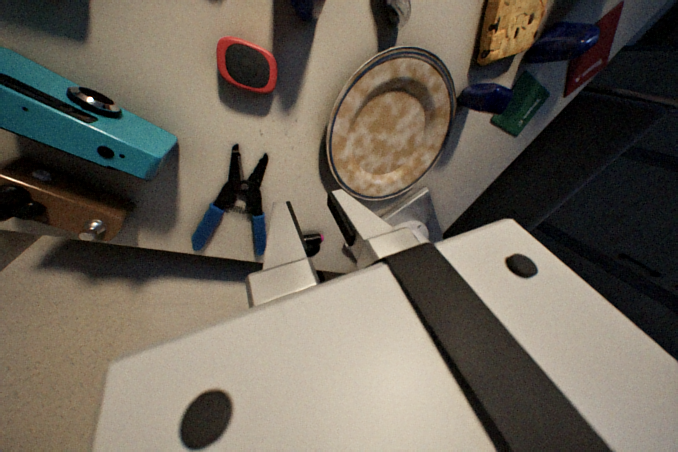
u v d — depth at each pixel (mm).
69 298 325
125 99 189
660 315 713
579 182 376
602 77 958
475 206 498
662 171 773
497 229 56
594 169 364
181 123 212
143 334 337
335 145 262
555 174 398
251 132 238
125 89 185
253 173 264
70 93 153
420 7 215
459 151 356
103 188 226
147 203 249
